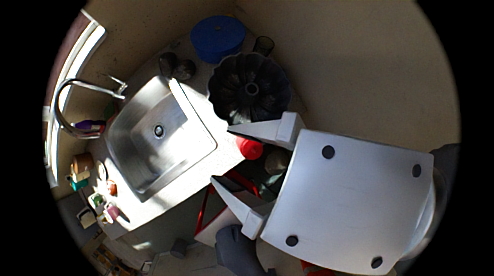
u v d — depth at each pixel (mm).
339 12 122
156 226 1070
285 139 68
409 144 115
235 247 362
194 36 287
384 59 109
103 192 249
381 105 175
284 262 566
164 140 507
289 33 292
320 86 345
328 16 153
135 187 328
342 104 304
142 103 394
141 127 471
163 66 293
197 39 290
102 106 250
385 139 197
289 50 350
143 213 326
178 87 362
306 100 459
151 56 331
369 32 101
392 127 162
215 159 403
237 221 496
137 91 320
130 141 437
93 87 119
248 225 61
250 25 396
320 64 287
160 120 499
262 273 242
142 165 450
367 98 208
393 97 132
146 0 96
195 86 380
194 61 373
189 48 363
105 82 198
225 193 87
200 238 454
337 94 300
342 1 93
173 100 512
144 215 327
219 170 407
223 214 481
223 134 407
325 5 133
